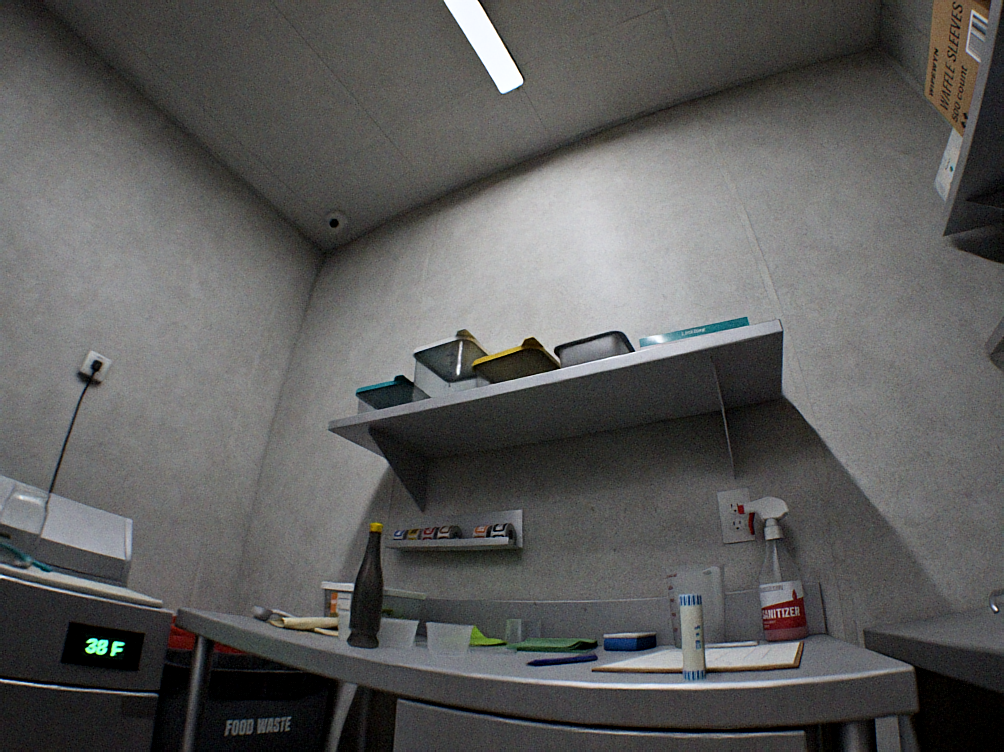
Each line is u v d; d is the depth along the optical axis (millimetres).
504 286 1593
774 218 1195
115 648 585
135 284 1453
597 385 945
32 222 1117
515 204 1791
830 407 910
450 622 1083
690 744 324
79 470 1164
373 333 1843
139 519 1309
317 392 1853
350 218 2219
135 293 1449
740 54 1416
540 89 1619
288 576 1455
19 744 402
